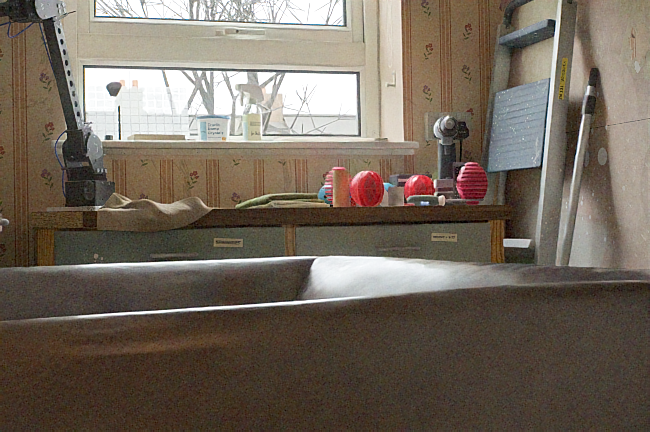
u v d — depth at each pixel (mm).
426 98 3135
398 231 2547
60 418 457
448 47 3158
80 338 468
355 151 3057
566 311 601
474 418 564
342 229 2506
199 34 3159
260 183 2982
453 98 3161
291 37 3244
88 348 467
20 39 2794
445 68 3155
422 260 1072
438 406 553
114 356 471
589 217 2733
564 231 2660
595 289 623
